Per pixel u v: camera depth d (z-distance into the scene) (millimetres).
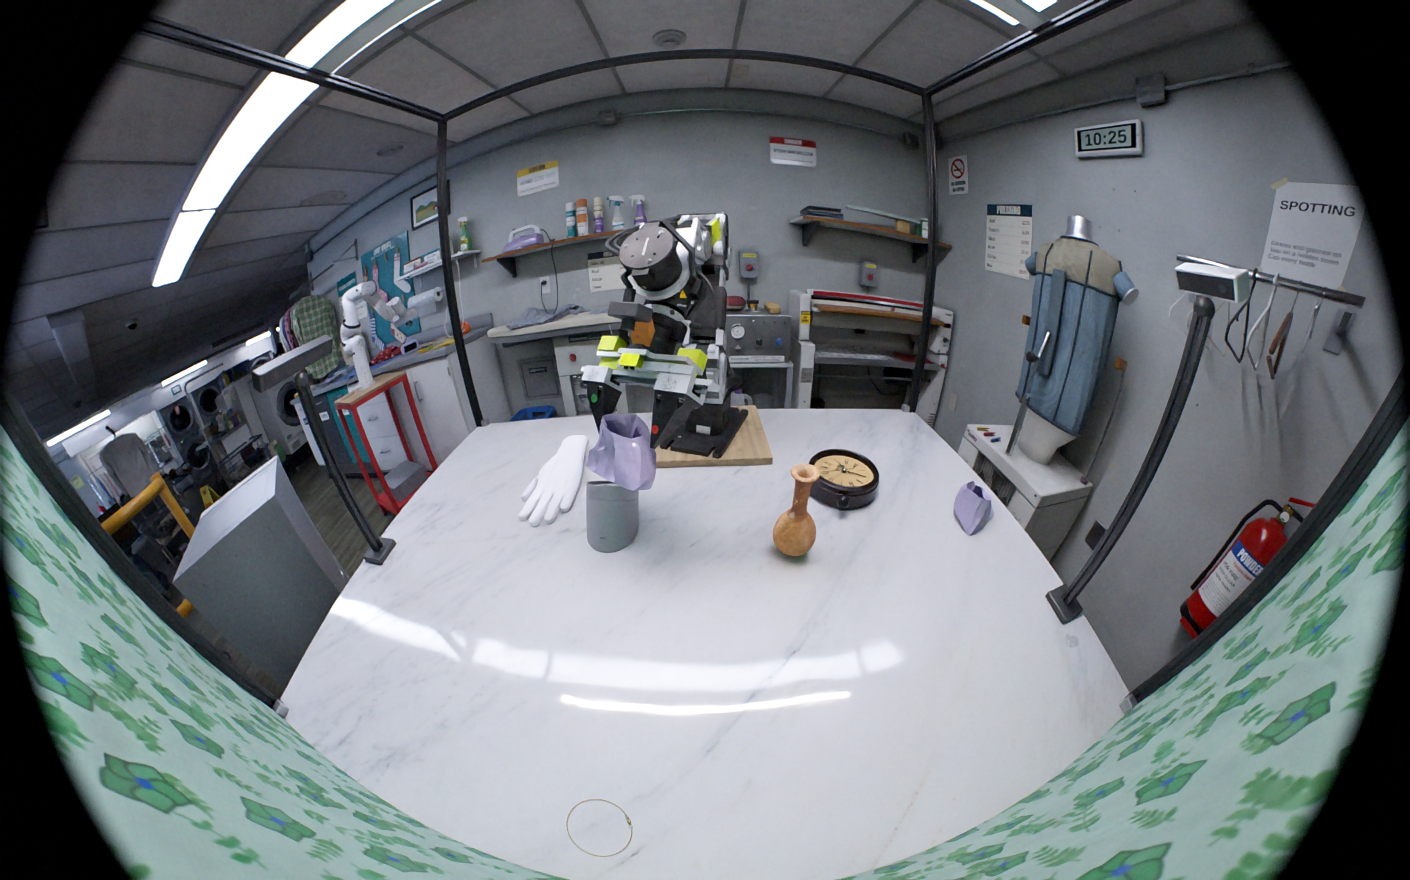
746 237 1857
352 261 1564
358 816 64
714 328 406
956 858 79
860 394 2406
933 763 199
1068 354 675
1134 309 475
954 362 1796
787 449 713
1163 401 419
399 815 112
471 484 634
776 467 659
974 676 268
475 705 267
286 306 2554
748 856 157
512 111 1151
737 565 463
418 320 1951
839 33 615
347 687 221
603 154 1527
